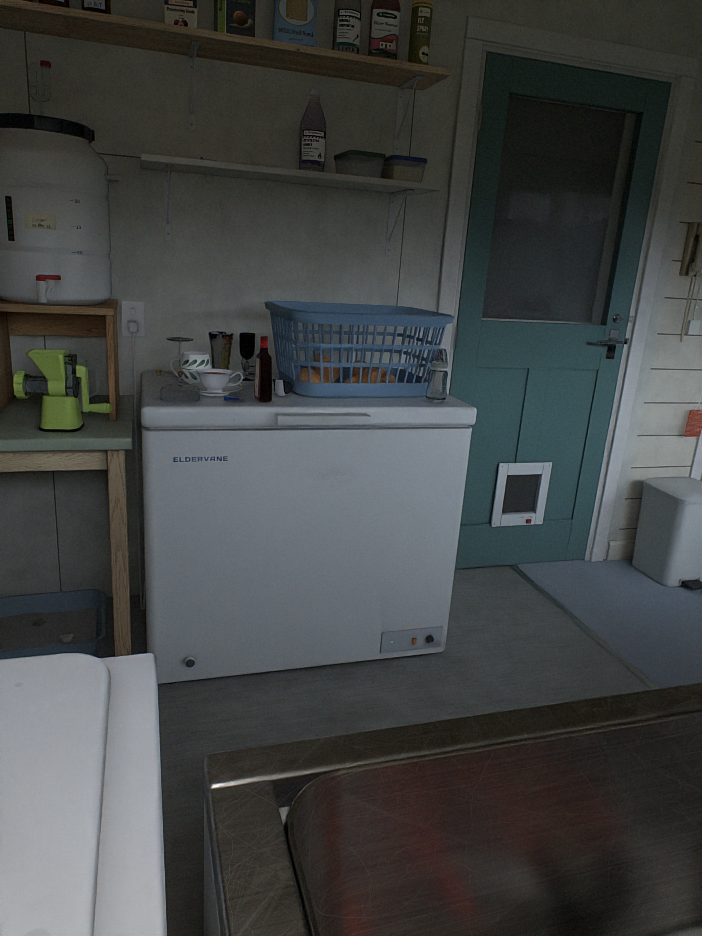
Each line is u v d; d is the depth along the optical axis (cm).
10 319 207.1
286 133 217.8
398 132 227.2
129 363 225.2
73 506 234.0
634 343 277.3
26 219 173.0
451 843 52.0
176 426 173.3
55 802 39.0
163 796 159.1
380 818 49.6
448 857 52.2
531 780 53.1
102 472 233.4
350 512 194.9
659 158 257.5
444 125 231.1
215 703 193.1
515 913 55.5
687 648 238.8
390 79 214.6
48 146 170.7
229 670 199.2
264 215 223.3
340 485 191.5
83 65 196.9
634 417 290.4
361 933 51.3
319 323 184.6
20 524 230.7
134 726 48.6
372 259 237.9
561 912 57.0
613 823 56.6
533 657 226.8
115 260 214.7
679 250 272.1
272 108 214.4
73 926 32.0
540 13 229.1
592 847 56.5
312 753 49.3
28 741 43.6
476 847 52.8
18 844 36.1
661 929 61.1
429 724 53.2
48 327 210.8
